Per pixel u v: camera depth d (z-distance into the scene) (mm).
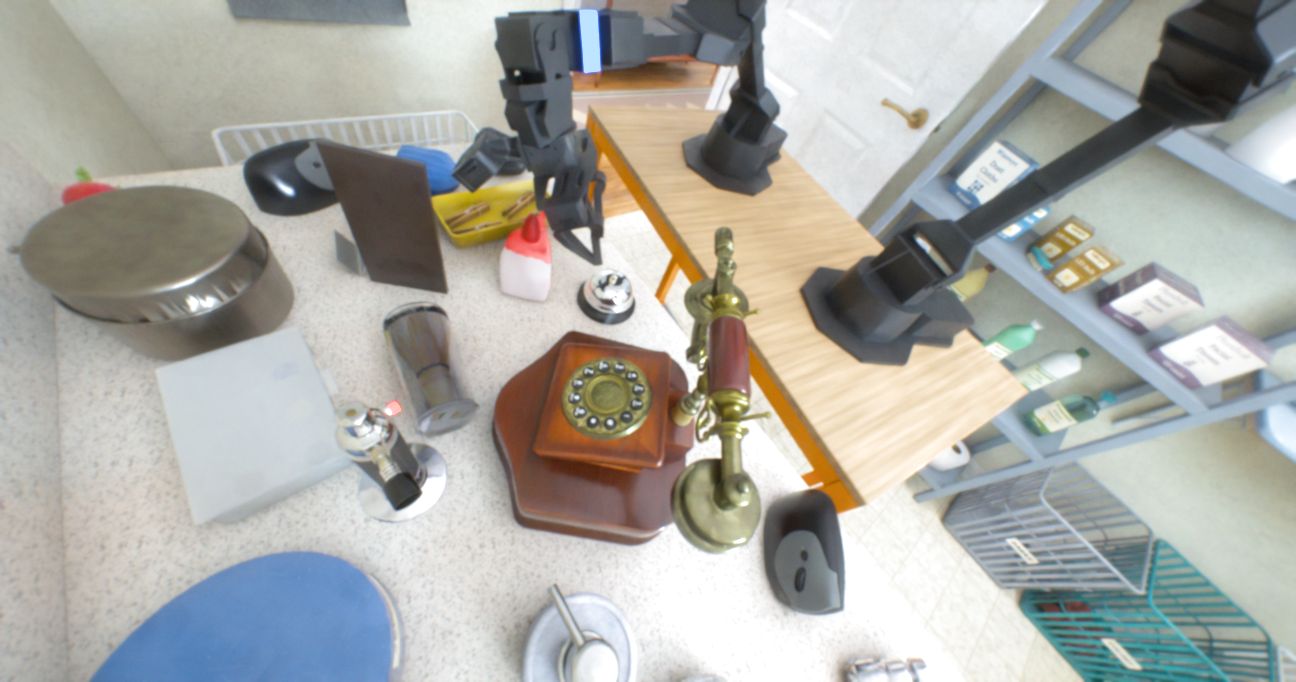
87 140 625
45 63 603
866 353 611
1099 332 1007
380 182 364
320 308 435
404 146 548
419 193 373
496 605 327
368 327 437
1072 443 1396
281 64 935
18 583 245
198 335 348
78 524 290
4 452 270
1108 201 1139
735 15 469
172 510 308
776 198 835
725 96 1867
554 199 354
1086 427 1351
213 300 338
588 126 882
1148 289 985
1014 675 1294
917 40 1238
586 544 371
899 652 389
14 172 390
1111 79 1061
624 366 360
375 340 430
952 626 1333
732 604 374
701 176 801
